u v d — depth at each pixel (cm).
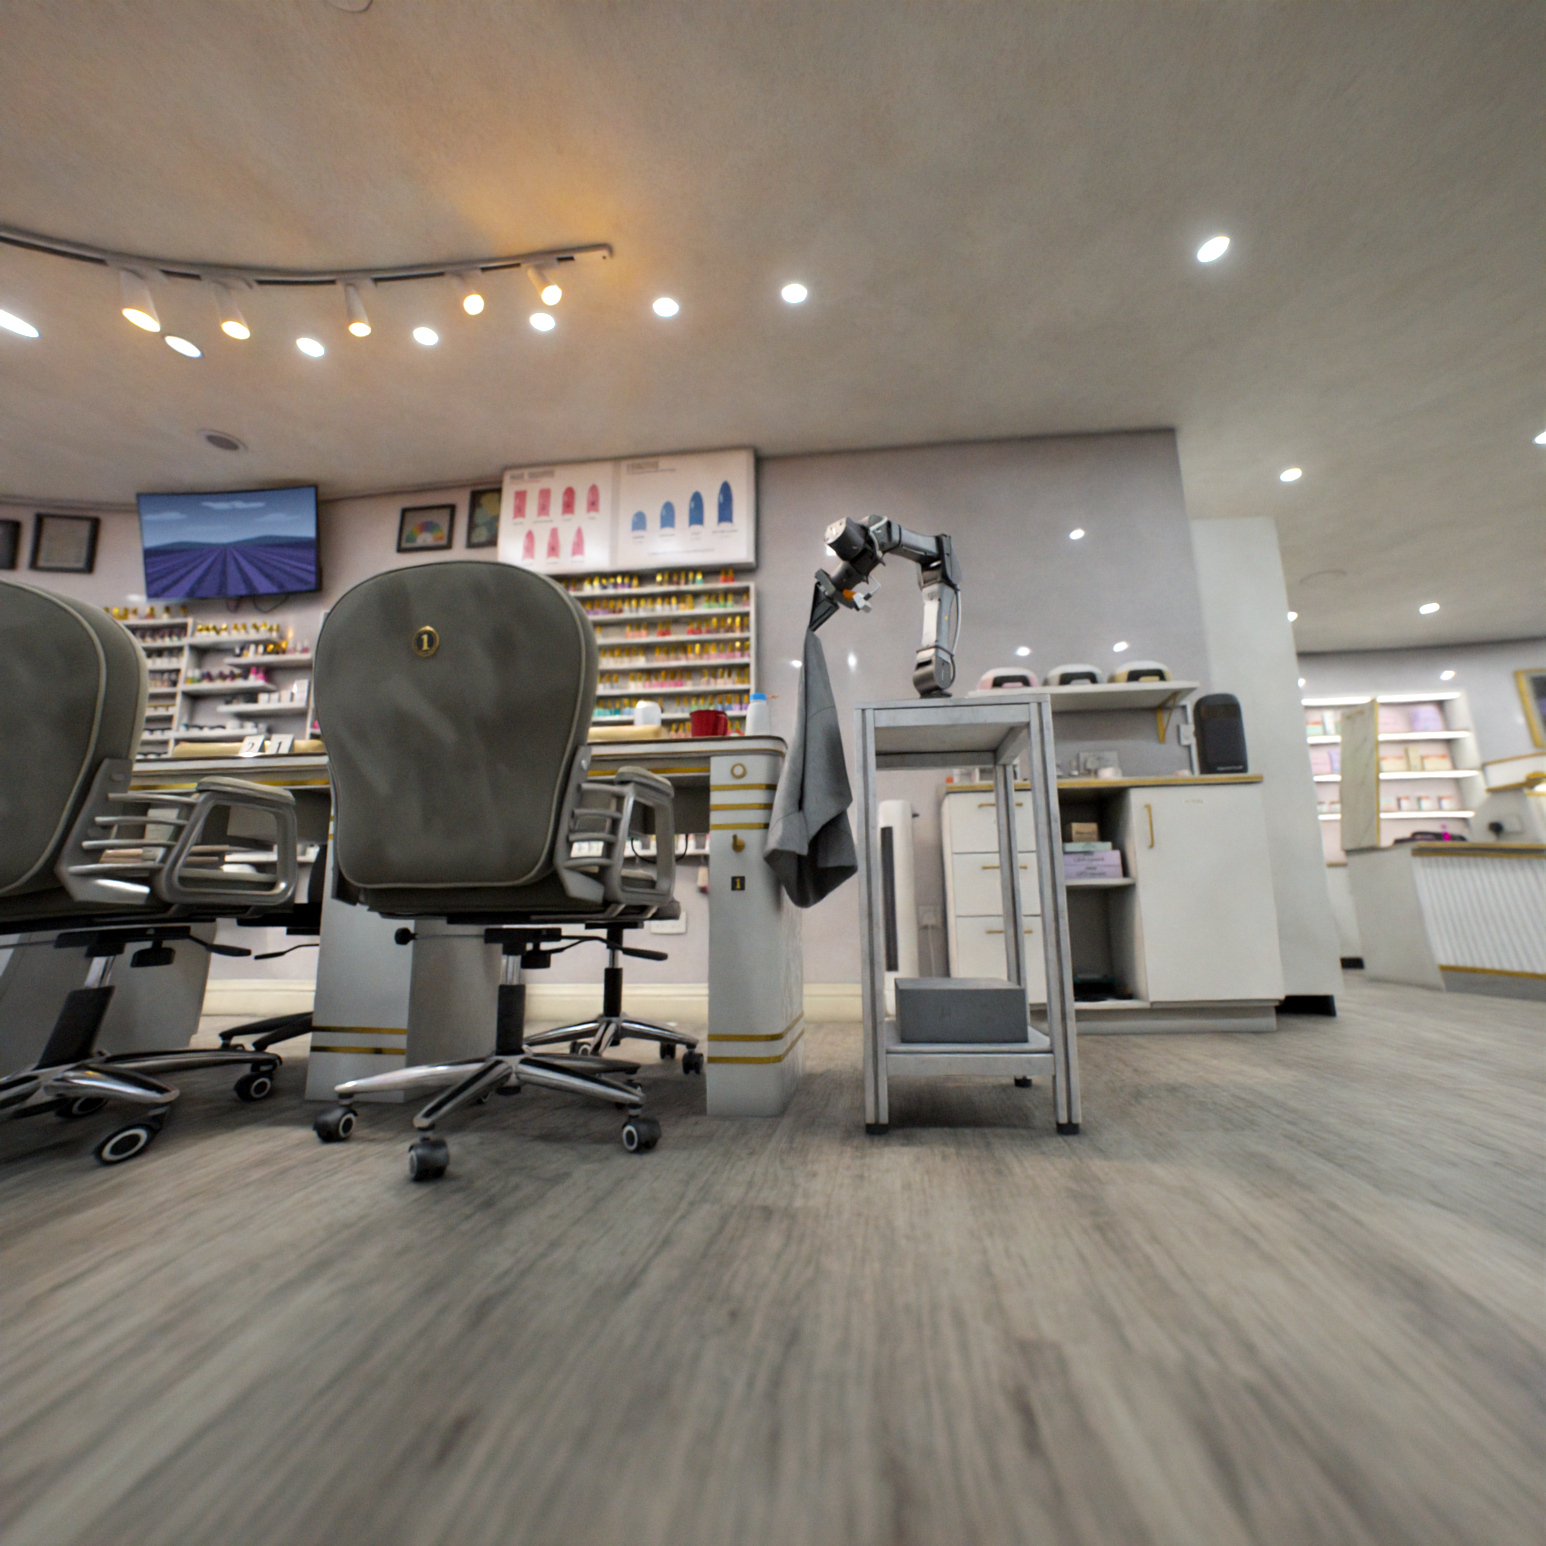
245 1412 69.2
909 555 182.8
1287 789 311.2
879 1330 71.7
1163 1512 55.8
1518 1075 208.5
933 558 185.7
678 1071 207.3
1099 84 206.9
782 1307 76.3
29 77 230.0
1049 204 234.5
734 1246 91.7
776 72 199.7
